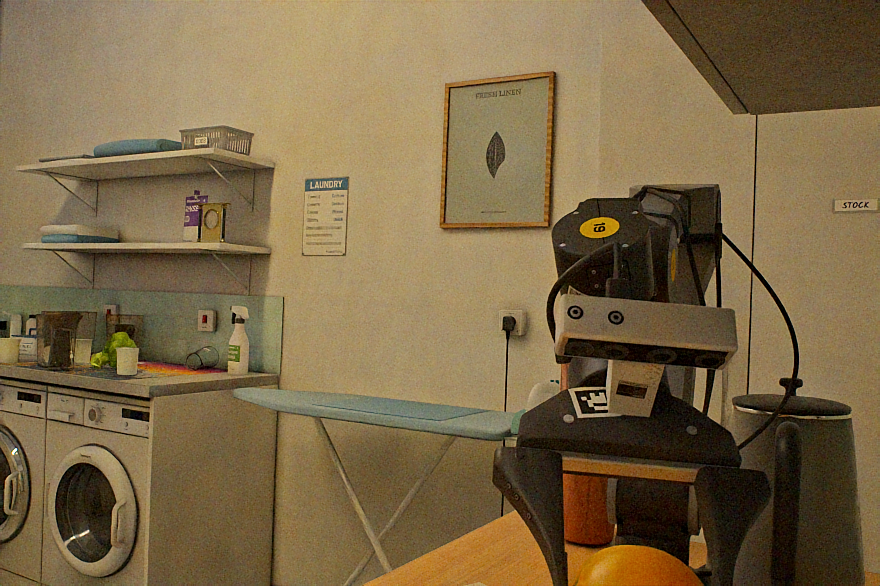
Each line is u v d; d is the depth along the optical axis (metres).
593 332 0.406
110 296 3.621
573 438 0.427
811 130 1.674
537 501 0.399
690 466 0.425
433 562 0.944
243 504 2.944
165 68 3.495
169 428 2.634
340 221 2.979
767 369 1.704
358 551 2.896
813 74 0.787
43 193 3.914
